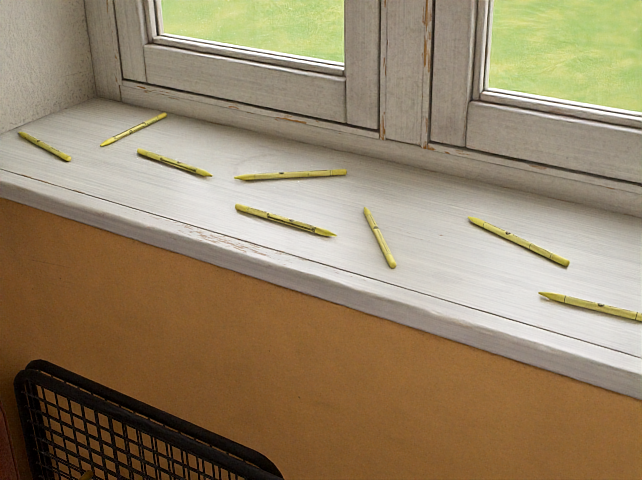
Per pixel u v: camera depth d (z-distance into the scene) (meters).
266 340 0.964
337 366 0.922
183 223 0.959
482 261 0.872
